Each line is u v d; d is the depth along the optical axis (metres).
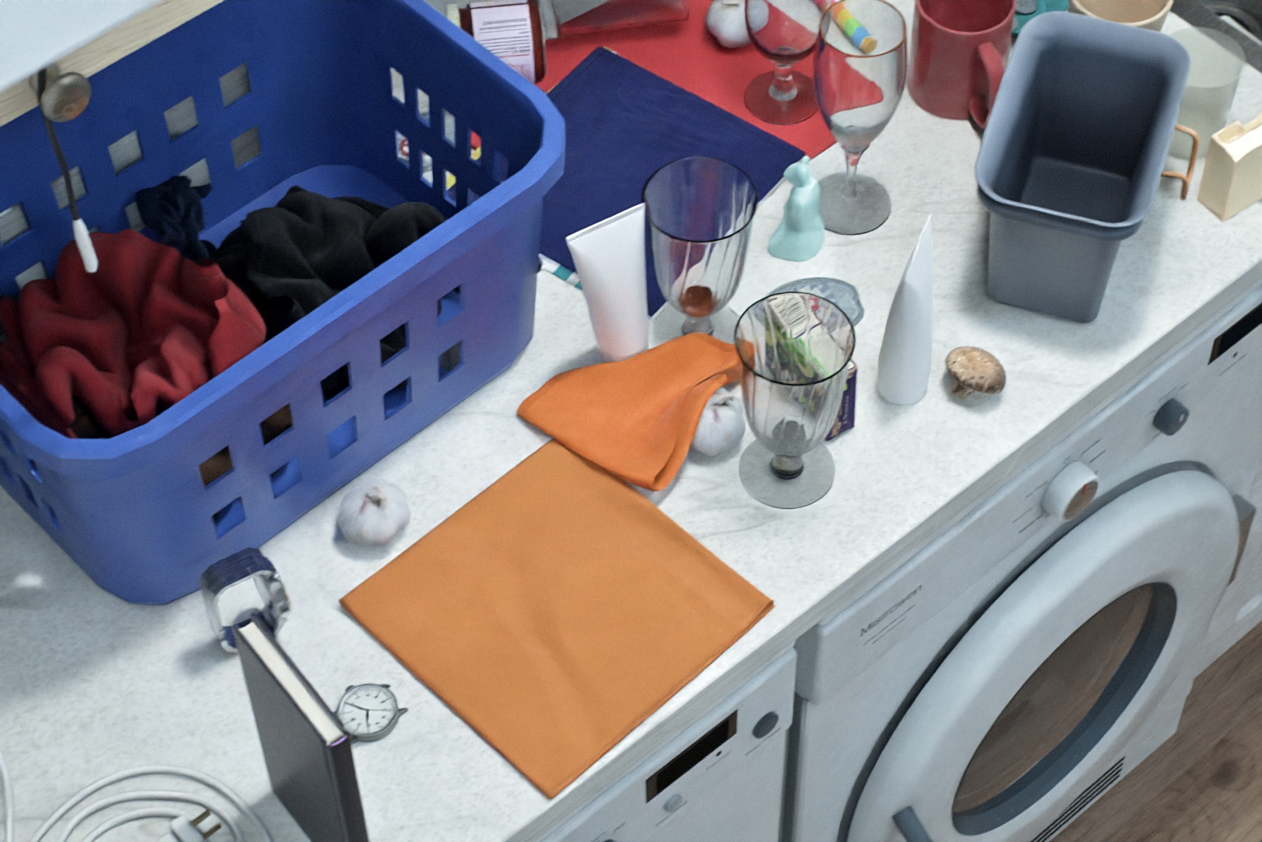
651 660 1.760
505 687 1.749
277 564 1.822
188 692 1.756
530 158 1.834
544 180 1.764
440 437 1.891
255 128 2.054
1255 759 2.738
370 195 2.037
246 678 1.591
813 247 1.987
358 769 1.716
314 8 1.935
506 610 1.789
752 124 2.078
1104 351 1.932
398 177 2.015
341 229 1.926
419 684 1.757
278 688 1.526
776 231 1.987
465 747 1.725
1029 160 2.025
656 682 1.748
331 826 1.600
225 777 1.714
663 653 1.763
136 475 1.657
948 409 1.899
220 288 1.759
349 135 2.027
